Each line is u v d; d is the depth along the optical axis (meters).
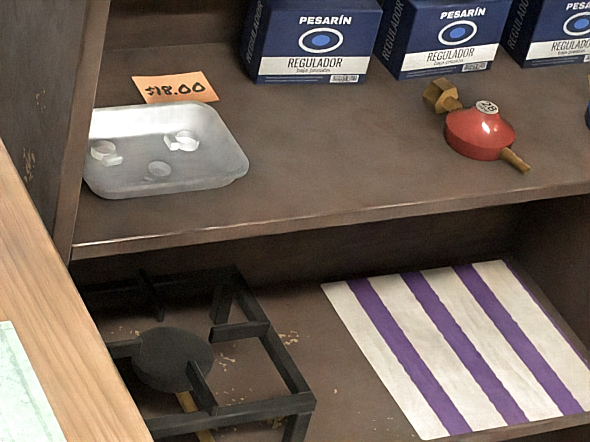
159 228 1.572
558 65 1.939
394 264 2.185
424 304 2.141
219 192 1.632
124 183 1.611
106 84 1.734
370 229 2.125
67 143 1.453
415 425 1.968
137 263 1.994
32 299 1.260
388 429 1.956
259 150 1.698
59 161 1.472
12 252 1.296
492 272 2.219
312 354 2.029
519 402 2.034
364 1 1.783
